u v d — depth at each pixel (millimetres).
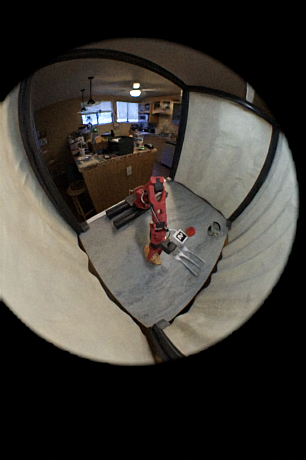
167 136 2571
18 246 58
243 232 272
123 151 996
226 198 496
